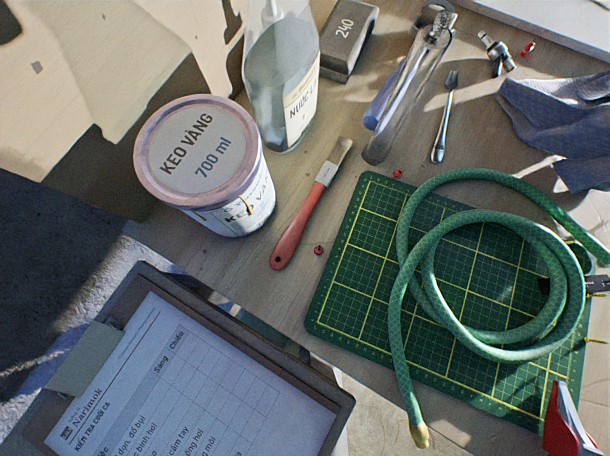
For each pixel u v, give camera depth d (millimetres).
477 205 313
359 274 291
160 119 206
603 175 284
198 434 298
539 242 283
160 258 1162
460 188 319
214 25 263
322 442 294
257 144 197
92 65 186
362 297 285
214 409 304
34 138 177
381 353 270
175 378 313
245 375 312
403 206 310
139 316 332
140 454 294
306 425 298
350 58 334
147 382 312
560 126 306
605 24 364
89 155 217
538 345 261
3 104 156
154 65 228
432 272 272
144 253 1169
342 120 346
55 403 309
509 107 343
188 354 319
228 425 300
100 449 296
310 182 324
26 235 1200
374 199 313
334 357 273
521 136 330
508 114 344
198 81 282
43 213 1225
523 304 280
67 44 168
